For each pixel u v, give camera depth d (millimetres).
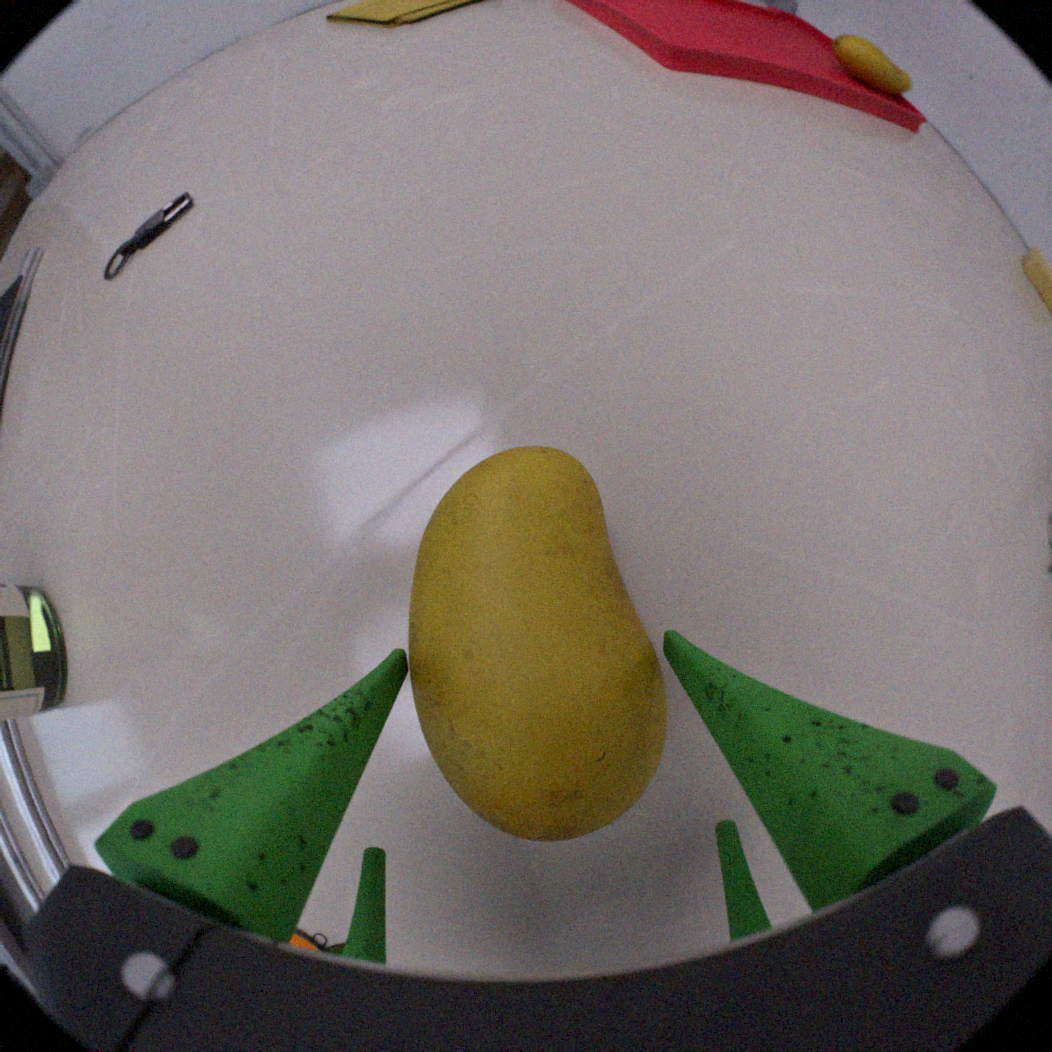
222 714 158
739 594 166
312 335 183
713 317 185
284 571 168
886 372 182
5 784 138
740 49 224
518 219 193
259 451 175
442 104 212
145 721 156
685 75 225
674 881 147
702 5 251
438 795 155
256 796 53
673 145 205
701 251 191
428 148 203
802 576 167
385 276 188
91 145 253
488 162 200
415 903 146
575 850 151
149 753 154
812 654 162
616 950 141
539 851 151
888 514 171
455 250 190
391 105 214
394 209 195
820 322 186
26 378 188
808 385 180
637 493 172
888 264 195
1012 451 178
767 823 57
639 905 146
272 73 237
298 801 56
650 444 175
